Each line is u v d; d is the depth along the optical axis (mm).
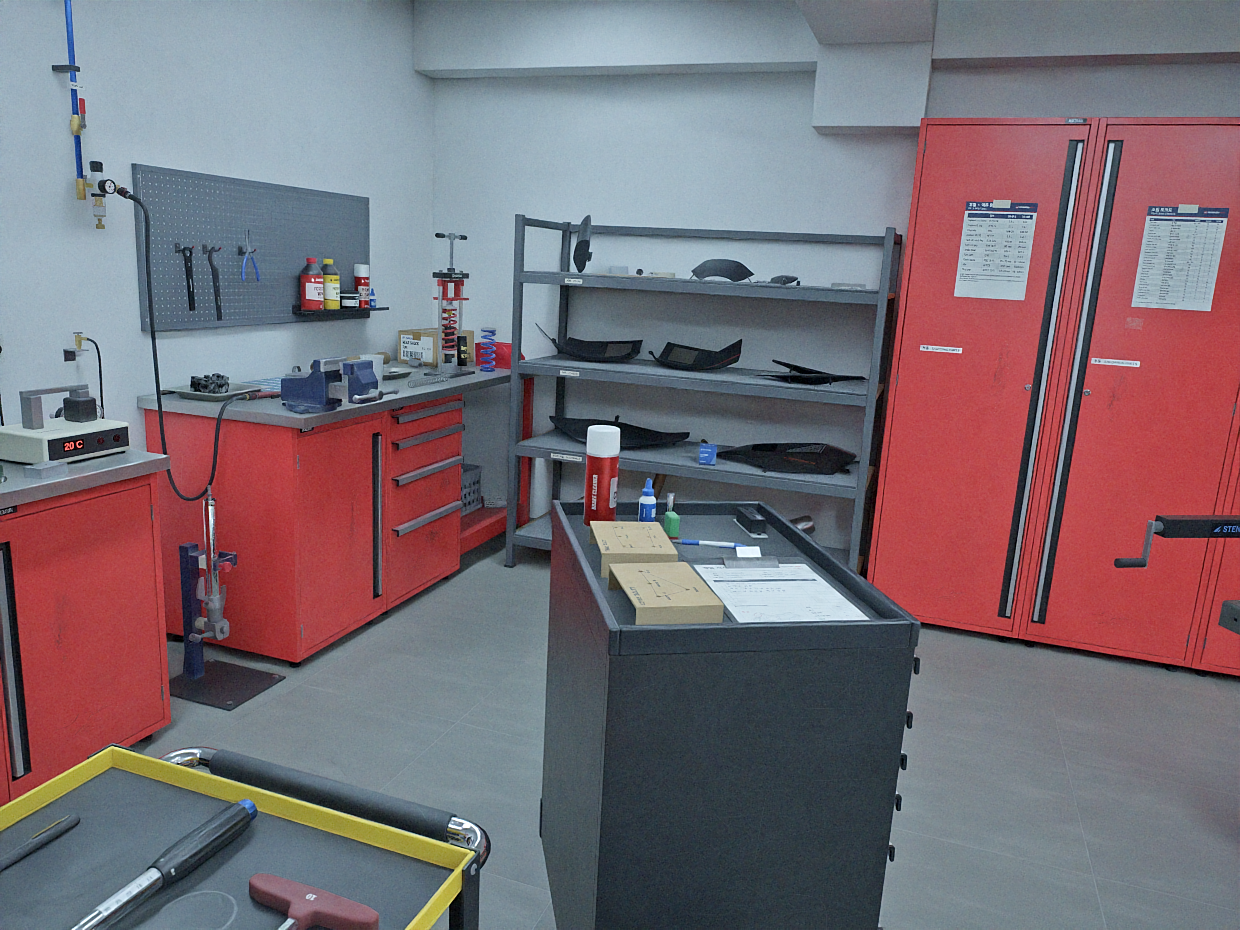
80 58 2775
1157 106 3572
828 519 4319
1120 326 3333
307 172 3796
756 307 4252
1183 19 3337
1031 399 3496
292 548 3021
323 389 2967
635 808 1314
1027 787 2648
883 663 1336
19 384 2718
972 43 3584
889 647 1329
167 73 3080
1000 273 3436
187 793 954
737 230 4217
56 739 2316
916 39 3595
